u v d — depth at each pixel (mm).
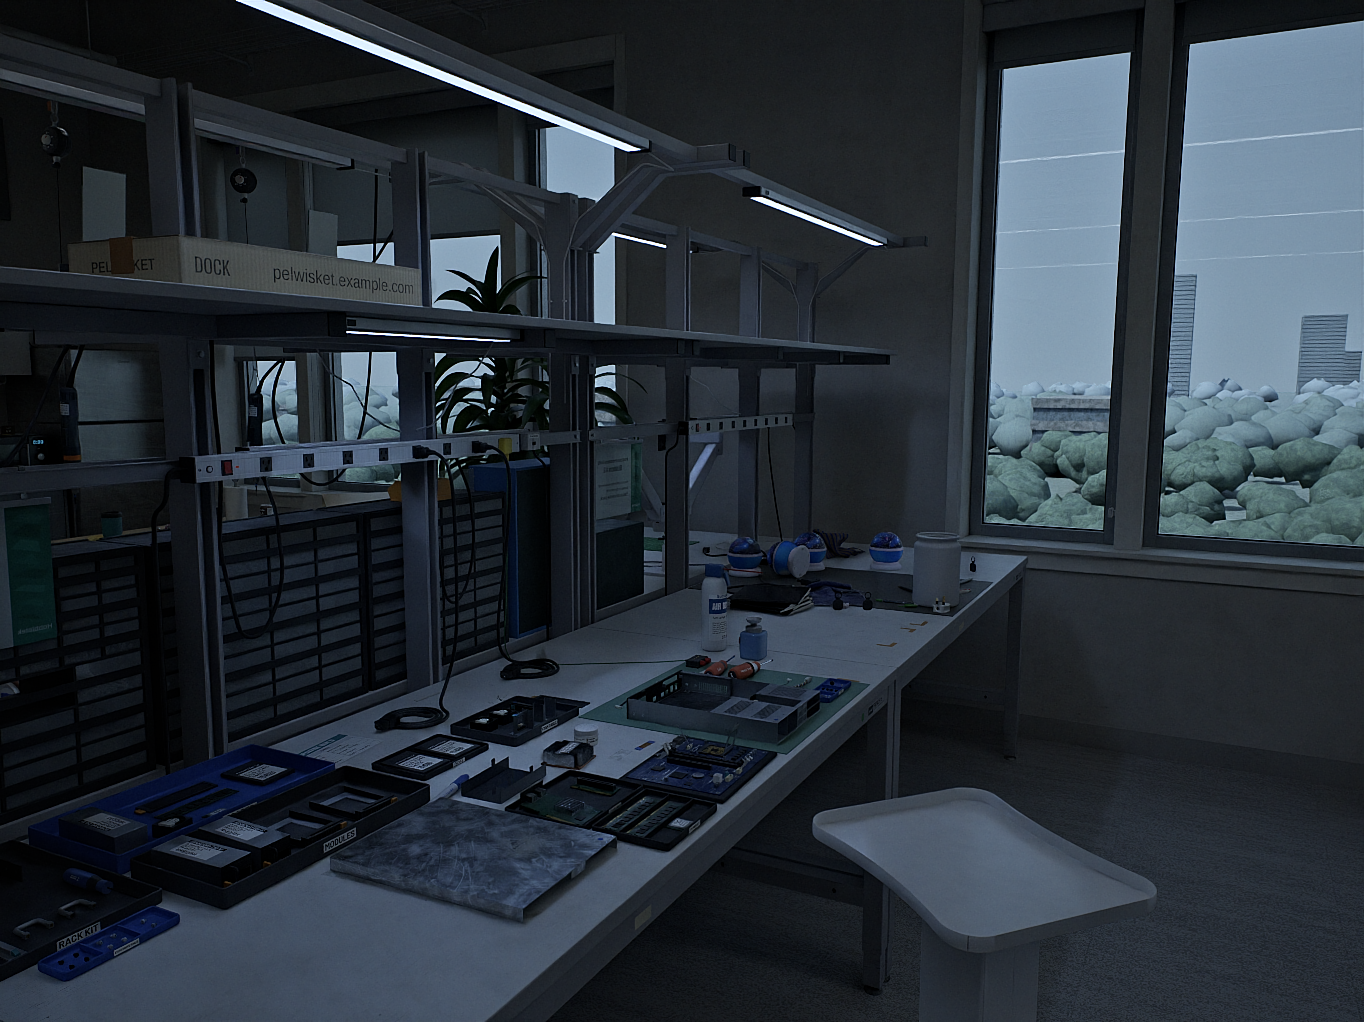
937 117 4388
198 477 1761
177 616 1868
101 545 1827
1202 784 3989
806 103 4638
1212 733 4163
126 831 1515
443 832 1566
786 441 4855
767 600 3133
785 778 1926
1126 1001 2596
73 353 6143
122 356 6411
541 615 2899
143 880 1446
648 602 3436
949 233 4416
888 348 4588
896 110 4462
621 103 5038
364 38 1589
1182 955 2805
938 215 4429
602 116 2186
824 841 1569
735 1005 2567
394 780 1756
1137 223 4128
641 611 3145
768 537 4633
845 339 4673
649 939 2865
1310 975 2718
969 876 1470
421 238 2305
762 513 4950
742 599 3159
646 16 4946
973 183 4344
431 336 1924
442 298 4643
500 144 5453
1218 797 3866
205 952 1276
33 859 1516
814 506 4826
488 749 1970
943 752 4311
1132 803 3804
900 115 4457
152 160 1768
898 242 4125
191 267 1474
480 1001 1176
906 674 2644
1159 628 4210
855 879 2634
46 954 1260
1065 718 4415
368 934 1317
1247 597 4054
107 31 6656
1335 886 3196
